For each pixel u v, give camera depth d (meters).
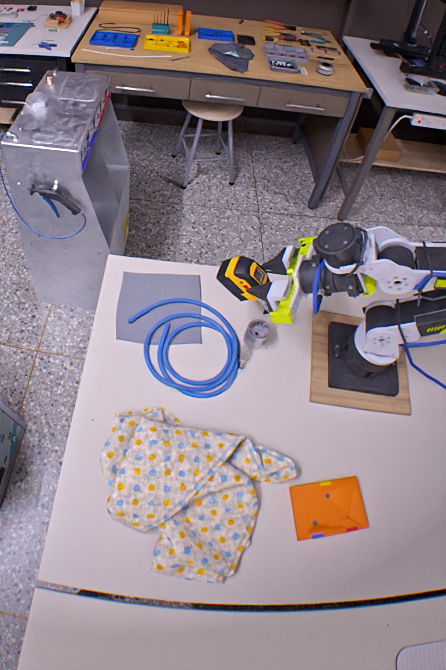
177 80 1.795
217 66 1.744
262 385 0.708
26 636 0.382
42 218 1.360
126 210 1.818
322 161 2.143
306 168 2.419
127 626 0.402
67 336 1.579
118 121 2.747
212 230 2.035
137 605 0.426
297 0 2.104
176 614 0.415
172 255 1.913
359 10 2.073
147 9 2.058
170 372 0.726
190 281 0.895
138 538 0.505
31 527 1.025
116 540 0.502
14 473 1.157
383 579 0.423
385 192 2.260
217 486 0.529
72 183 1.239
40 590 0.437
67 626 0.398
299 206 2.170
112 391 0.701
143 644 0.382
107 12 2.071
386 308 0.644
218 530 0.503
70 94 1.395
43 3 2.315
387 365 0.648
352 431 0.625
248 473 0.564
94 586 0.446
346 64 1.835
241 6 2.177
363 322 0.702
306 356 0.750
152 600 0.868
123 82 1.837
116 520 0.506
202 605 0.852
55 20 2.021
